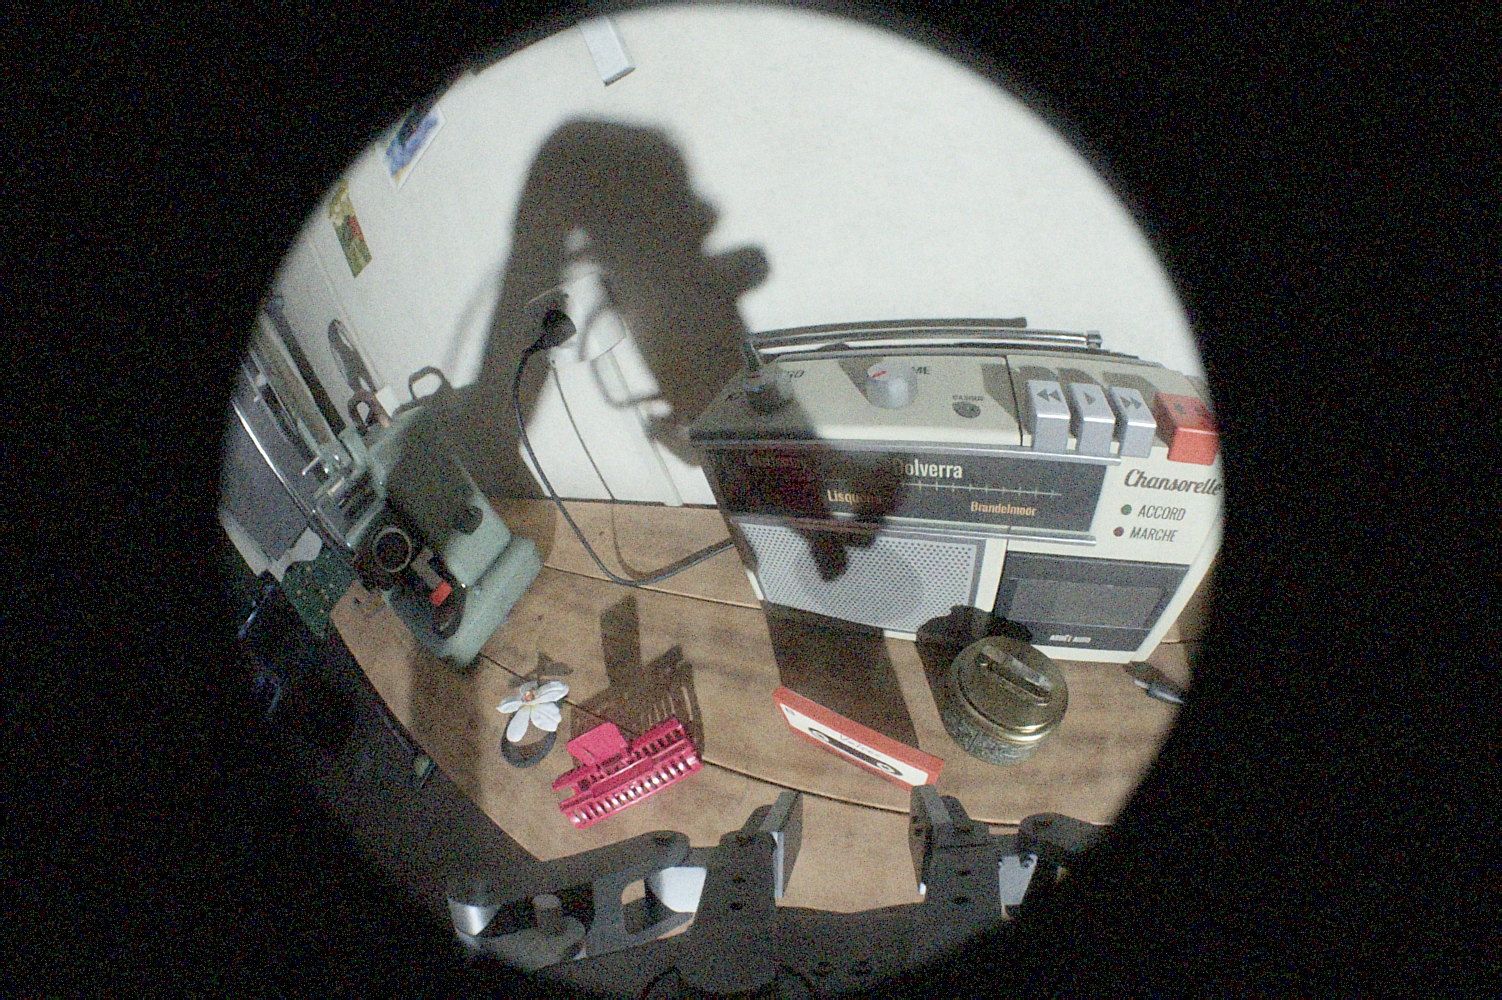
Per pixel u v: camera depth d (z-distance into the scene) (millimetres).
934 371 202
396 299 462
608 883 61
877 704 256
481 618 396
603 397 440
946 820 77
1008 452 150
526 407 507
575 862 65
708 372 367
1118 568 153
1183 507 115
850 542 234
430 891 720
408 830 897
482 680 380
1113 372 153
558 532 536
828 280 269
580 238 314
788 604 305
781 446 205
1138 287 159
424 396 604
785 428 205
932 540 205
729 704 293
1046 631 205
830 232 244
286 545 689
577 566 471
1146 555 141
